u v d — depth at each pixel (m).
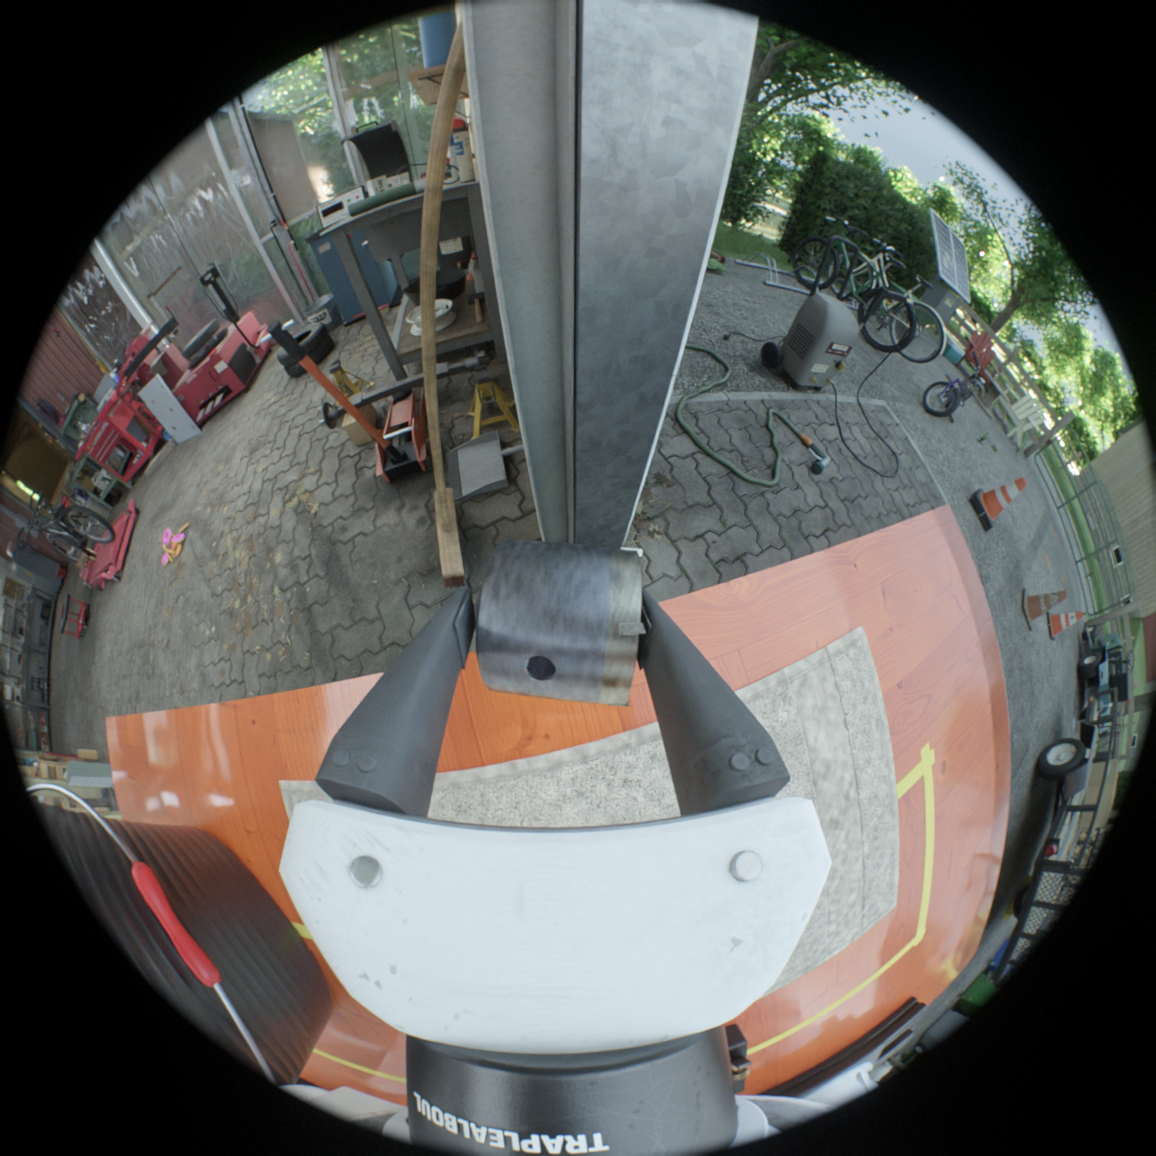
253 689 0.884
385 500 1.143
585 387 0.430
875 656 0.203
